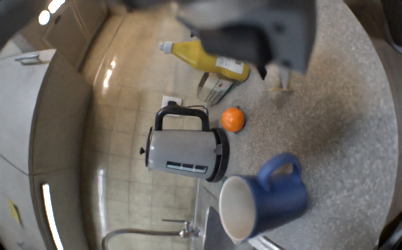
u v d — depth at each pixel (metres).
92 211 0.401
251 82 0.302
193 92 0.627
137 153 0.515
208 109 0.598
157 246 0.453
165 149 0.339
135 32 0.591
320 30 0.120
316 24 0.051
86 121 0.466
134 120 0.532
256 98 0.278
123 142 0.505
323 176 0.113
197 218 0.506
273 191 0.116
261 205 0.102
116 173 0.474
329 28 0.104
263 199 0.107
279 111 0.209
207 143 0.368
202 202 0.479
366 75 0.066
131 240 0.425
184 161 0.345
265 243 0.155
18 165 0.124
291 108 0.183
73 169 0.380
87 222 0.377
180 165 0.345
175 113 0.378
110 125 0.498
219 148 0.329
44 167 0.212
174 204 0.519
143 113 0.548
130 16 0.596
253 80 0.295
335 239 0.061
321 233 0.083
